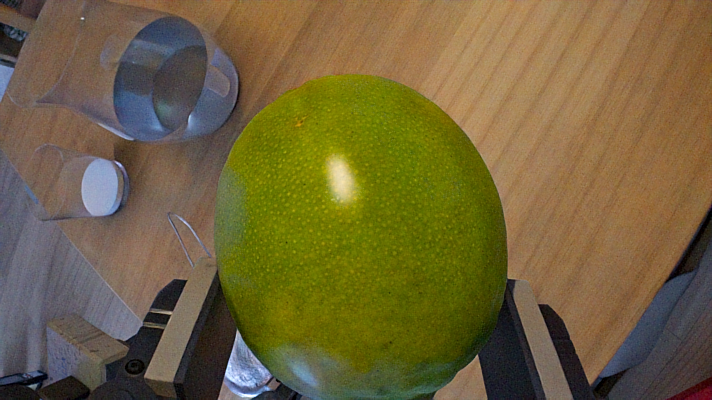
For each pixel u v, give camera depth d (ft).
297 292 0.248
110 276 1.682
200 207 1.547
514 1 1.239
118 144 1.683
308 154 0.258
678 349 3.114
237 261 0.272
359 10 1.386
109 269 1.684
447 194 0.257
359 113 0.268
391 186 0.249
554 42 1.203
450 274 0.250
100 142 1.718
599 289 1.153
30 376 5.071
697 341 3.064
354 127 0.261
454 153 0.274
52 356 0.535
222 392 1.507
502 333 0.320
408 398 0.292
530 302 0.319
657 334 1.971
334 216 0.244
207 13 1.569
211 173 1.536
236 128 1.510
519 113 1.233
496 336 0.332
